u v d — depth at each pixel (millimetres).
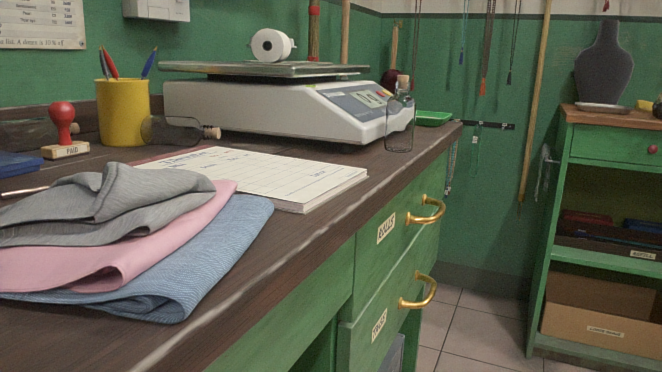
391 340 712
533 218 1838
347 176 443
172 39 836
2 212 298
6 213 287
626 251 1422
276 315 333
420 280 818
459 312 1832
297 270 299
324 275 410
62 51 640
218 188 333
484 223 1926
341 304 465
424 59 1866
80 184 298
